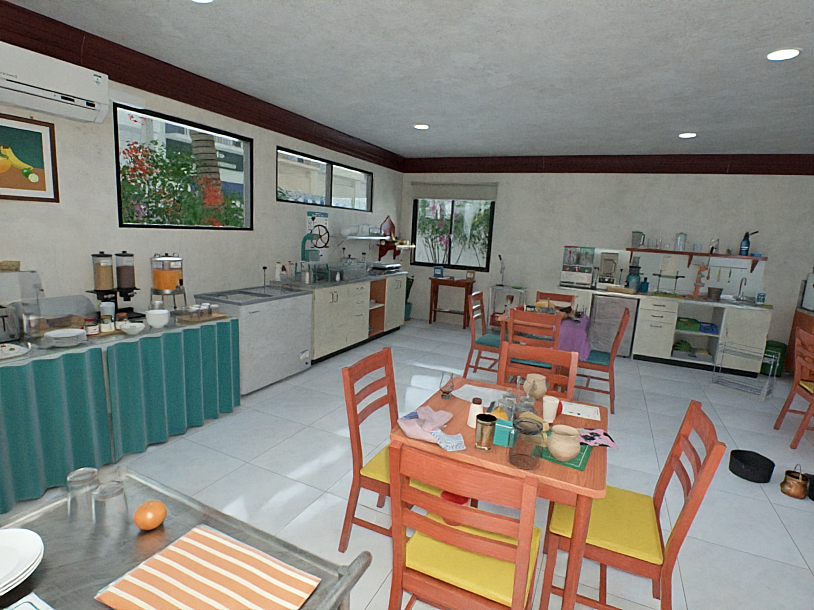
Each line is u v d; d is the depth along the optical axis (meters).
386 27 2.445
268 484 2.444
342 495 2.386
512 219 6.427
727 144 4.660
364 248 6.260
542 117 4.116
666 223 5.582
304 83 3.510
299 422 3.240
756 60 2.532
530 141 5.193
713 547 2.108
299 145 4.730
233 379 3.327
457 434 1.560
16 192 2.506
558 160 6.005
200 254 3.753
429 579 1.312
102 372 2.392
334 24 2.440
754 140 4.400
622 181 5.734
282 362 3.987
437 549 1.407
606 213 5.872
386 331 6.068
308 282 4.401
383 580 1.816
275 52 2.890
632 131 4.408
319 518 2.185
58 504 0.972
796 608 1.749
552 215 6.177
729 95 3.159
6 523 0.887
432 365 4.810
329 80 3.407
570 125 4.340
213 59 3.065
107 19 2.482
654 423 3.569
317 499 2.337
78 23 2.544
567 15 2.186
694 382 4.704
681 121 3.925
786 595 1.817
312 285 4.352
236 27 2.534
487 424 1.451
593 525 1.557
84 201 2.859
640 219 5.705
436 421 1.660
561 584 1.841
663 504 2.451
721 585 1.866
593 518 1.597
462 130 4.845
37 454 2.119
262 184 4.309
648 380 4.693
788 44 2.298
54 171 2.661
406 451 1.180
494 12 2.206
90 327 2.506
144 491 1.043
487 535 1.485
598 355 3.902
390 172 6.681
